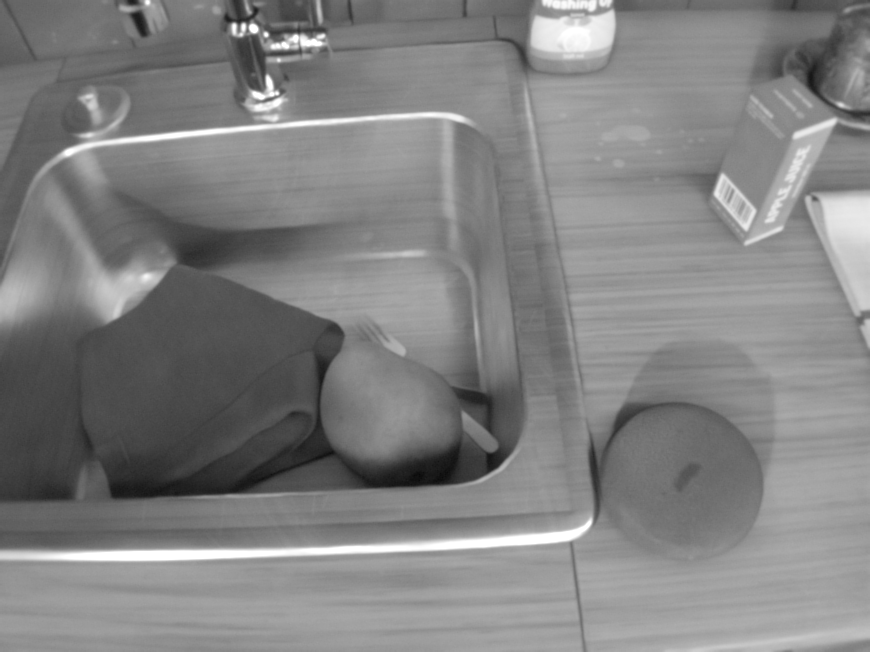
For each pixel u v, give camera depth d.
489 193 0.625
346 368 0.619
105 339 0.707
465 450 0.646
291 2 0.675
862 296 0.499
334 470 0.642
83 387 0.661
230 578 0.427
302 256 0.762
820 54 0.633
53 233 0.638
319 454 0.645
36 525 0.446
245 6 0.568
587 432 0.464
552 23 0.602
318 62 0.670
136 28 0.368
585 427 0.464
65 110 0.650
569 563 0.422
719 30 0.677
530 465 0.453
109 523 0.445
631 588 0.413
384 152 0.656
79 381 0.662
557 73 0.646
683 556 0.407
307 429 0.639
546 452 0.457
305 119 0.629
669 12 0.694
